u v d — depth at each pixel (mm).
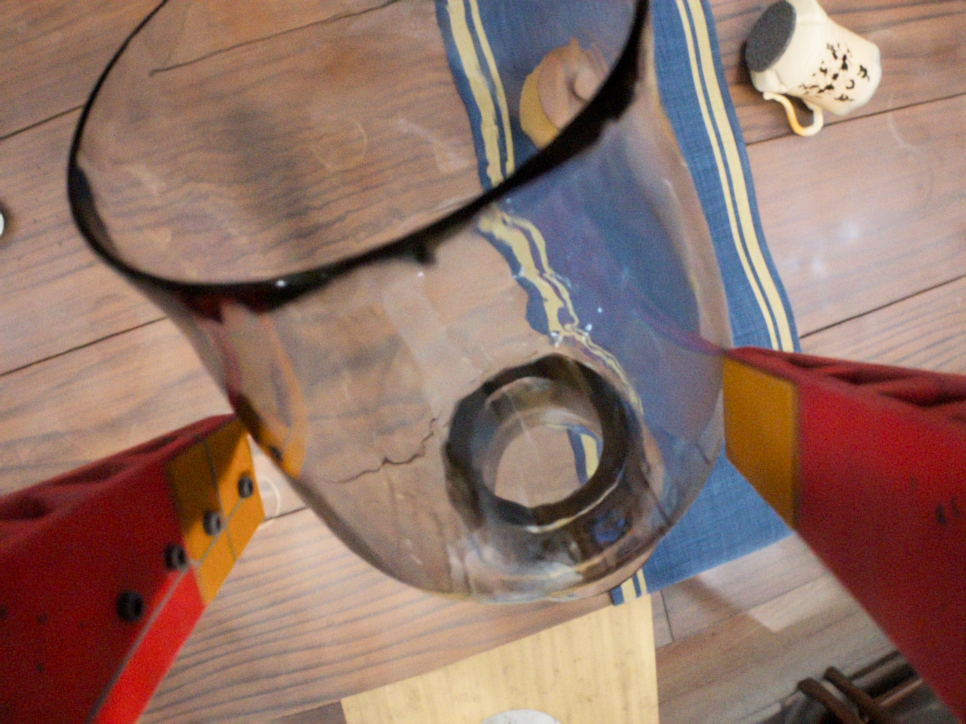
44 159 451
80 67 448
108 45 450
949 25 570
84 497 60
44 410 472
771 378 80
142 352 481
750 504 581
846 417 64
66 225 460
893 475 56
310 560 521
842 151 562
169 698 513
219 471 87
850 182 566
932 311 597
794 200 558
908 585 54
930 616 51
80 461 481
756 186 551
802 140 554
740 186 547
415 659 546
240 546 90
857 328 583
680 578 577
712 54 530
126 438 486
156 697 511
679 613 1416
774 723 1505
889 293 586
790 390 75
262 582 516
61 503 63
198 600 77
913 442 52
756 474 89
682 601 1414
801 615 1477
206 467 84
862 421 61
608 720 775
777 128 549
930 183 582
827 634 1499
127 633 61
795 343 572
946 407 54
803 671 1500
